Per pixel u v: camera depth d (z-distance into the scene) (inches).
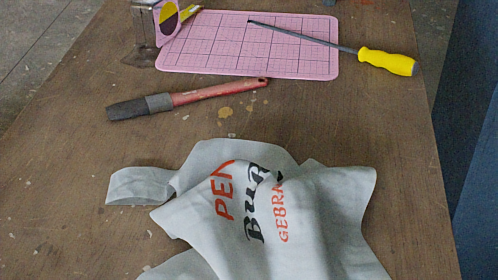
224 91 33.85
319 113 32.79
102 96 34.21
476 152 48.21
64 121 32.29
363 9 43.03
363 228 25.93
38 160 29.69
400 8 43.14
